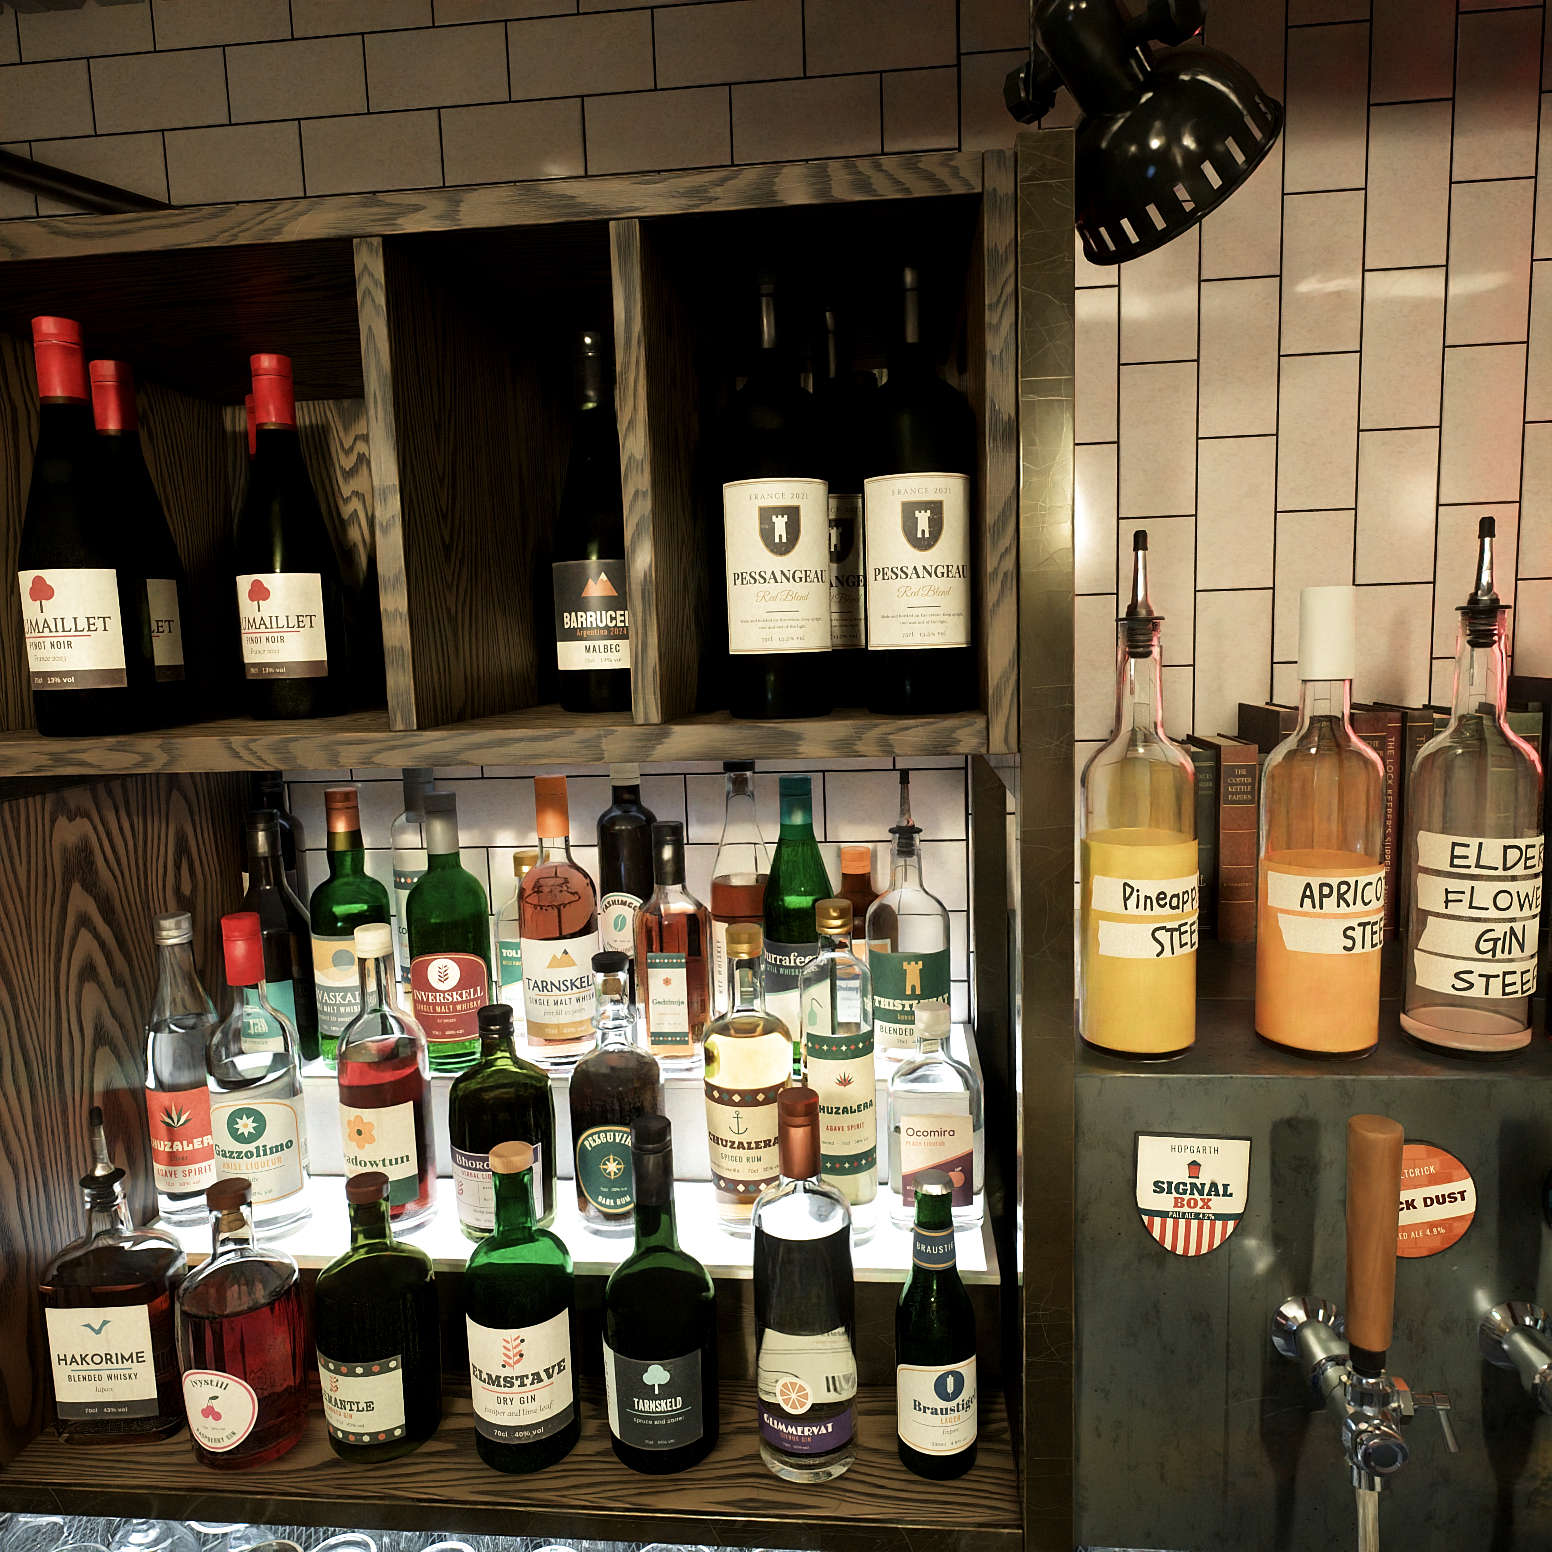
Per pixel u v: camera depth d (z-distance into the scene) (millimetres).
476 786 1304
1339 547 1181
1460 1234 782
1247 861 1091
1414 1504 817
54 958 994
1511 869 767
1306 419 1168
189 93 1235
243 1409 905
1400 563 1178
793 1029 1135
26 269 800
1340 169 1135
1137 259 1164
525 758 792
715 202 732
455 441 880
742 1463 907
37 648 841
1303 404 1167
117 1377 941
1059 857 762
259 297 880
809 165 723
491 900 1322
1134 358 1177
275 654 962
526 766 1295
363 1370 900
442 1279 1023
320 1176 1195
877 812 1263
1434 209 1132
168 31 1228
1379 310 1149
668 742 780
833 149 1179
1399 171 1131
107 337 977
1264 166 1142
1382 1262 683
